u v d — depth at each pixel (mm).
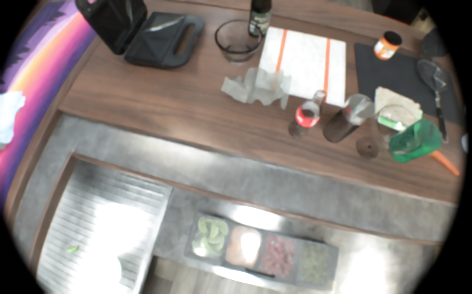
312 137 554
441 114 566
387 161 525
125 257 727
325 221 490
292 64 646
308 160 530
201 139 556
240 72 637
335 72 634
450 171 508
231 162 560
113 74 644
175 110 590
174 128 569
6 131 556
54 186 526
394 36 591
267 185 536
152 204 800
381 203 512
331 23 708
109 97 611
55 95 619
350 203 515
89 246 736
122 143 585
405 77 627
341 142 547
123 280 697
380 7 2143
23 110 603
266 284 686
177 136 560
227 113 584
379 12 2161
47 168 558
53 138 594
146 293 1299
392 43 584
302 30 706
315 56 658
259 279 692
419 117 559
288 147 544
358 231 478
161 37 653
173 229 758
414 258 691
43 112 597
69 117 620
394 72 634
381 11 2112
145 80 631
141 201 805
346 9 709
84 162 863
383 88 609
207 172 551
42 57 689
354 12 704
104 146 582
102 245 739
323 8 710
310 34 698
